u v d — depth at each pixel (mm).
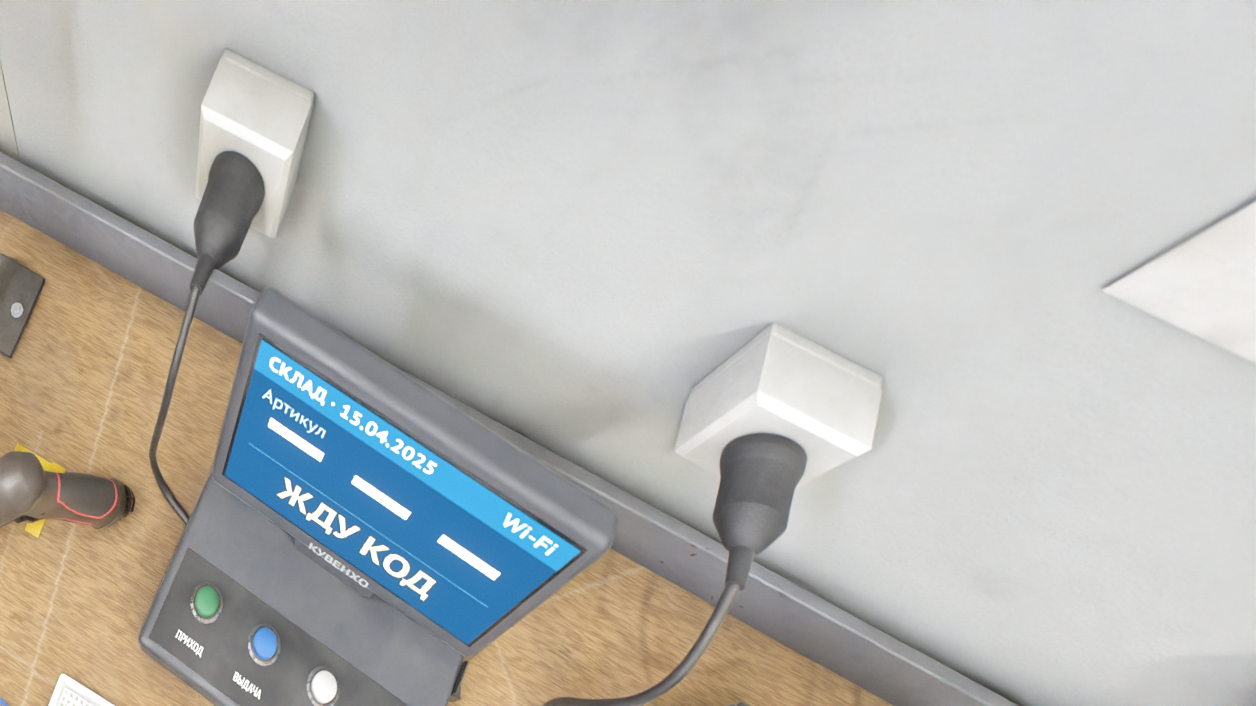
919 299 395
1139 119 300
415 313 595
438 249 533
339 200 545
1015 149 327
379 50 441
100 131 618
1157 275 334
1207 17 271
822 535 557
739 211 407
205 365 707
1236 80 279
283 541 632
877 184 364
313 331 450
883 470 487
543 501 427
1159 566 441
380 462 477
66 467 689
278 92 484
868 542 540
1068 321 368
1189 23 274
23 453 564
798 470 446
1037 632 525
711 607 651
